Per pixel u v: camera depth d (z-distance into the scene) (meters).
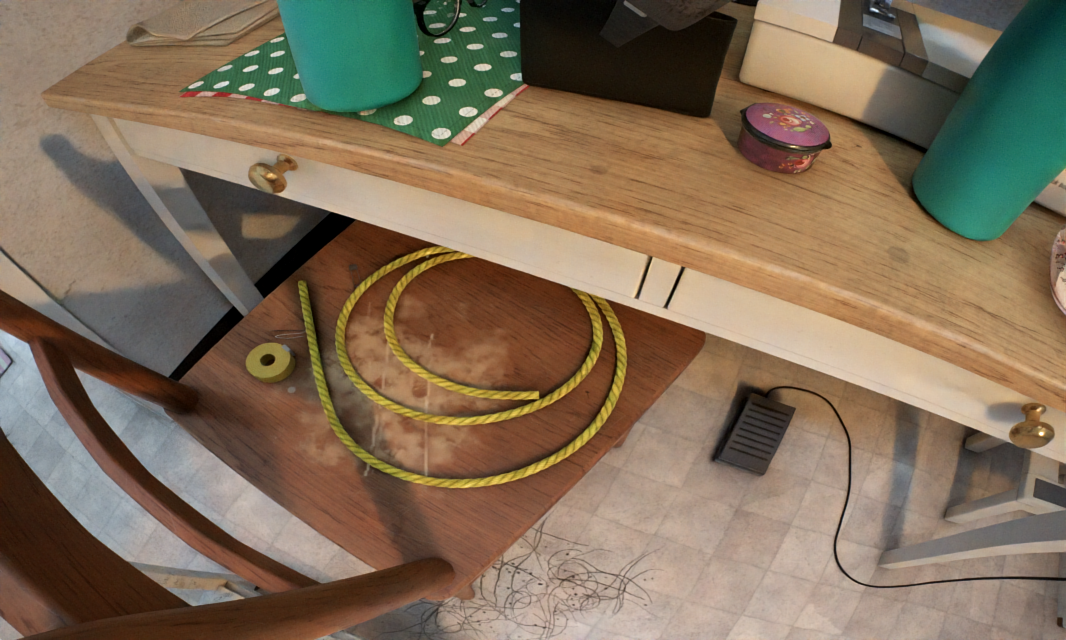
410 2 0.277
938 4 0.450
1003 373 0.231
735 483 0.902
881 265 0.258
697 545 0.841
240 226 0.930
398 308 0.592
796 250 0.263
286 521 0.871
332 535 0.454
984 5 0.425
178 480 0.905
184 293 0.880
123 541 0.821
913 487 0.867
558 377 0.543
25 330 0.311
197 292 0.909
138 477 0.273
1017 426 0.272
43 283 0.598
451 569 0.430
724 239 0.267
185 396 0.509
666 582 0.806
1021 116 0.183
